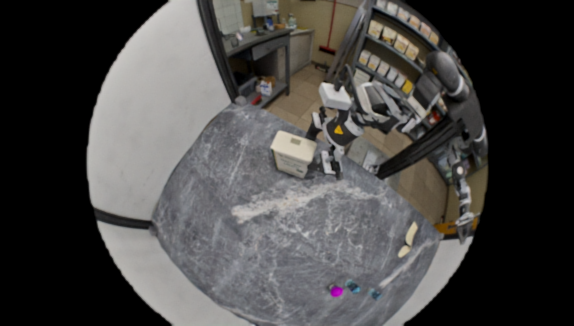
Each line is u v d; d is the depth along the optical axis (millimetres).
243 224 390
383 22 494
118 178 148
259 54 724
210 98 459
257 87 1227
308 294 287
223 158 472
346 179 443
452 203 726
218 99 498
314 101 1503
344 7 595
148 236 273
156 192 377
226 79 419
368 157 719
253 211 407
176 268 273
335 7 659
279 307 259
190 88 343
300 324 205
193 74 310
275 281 314
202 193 423
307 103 1486
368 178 443
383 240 351
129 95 111
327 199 420
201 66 312
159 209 381
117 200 139
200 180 440
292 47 1220
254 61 1380
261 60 1315
